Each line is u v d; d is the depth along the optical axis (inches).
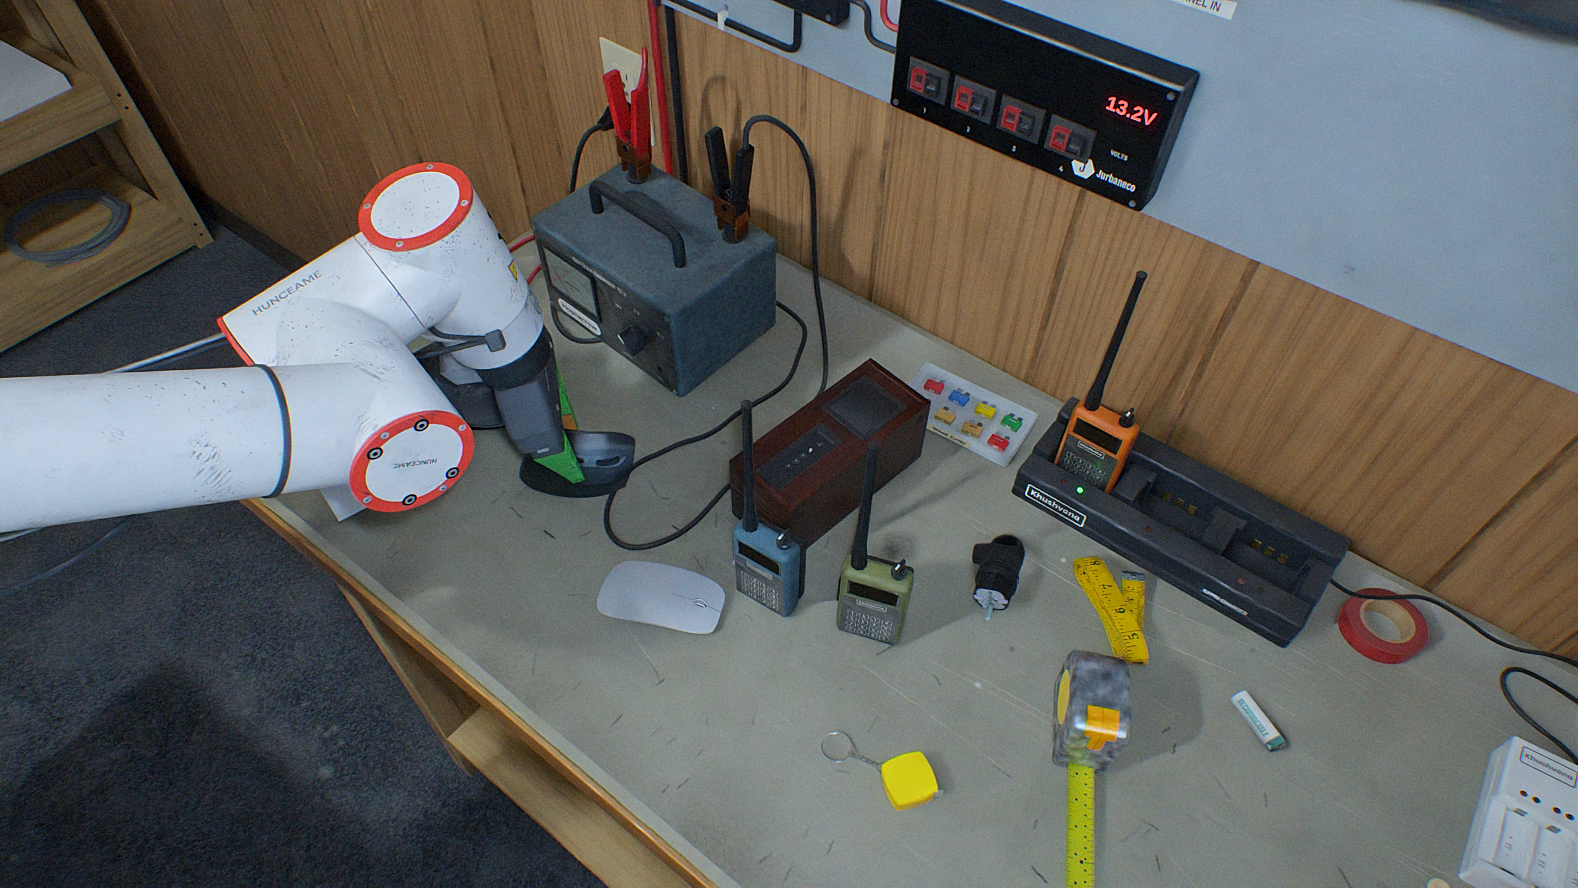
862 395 37.43
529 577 36.34
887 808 31.36
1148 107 29.19
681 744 32.57
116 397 20.62
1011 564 35.35
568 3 45.74
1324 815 31.42
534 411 32.37
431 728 68.09
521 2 47.85
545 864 62.77
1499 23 23.98
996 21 30.54
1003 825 31.09
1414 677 34.28
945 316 43.08
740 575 34.81
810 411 37.00
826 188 42.71
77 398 20.17
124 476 20.51
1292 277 32.05
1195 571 35.02
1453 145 26.14
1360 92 26.68
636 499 38.48
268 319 26.10
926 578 36.43
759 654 34.53
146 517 78.42
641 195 41.63
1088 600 35.94
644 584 35.23
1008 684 33.93
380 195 27.58
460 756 63.56
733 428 40.68
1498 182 26.05
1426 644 35.04
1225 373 35.93
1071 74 30.06
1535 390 29.68
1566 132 24.53
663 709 33.29
